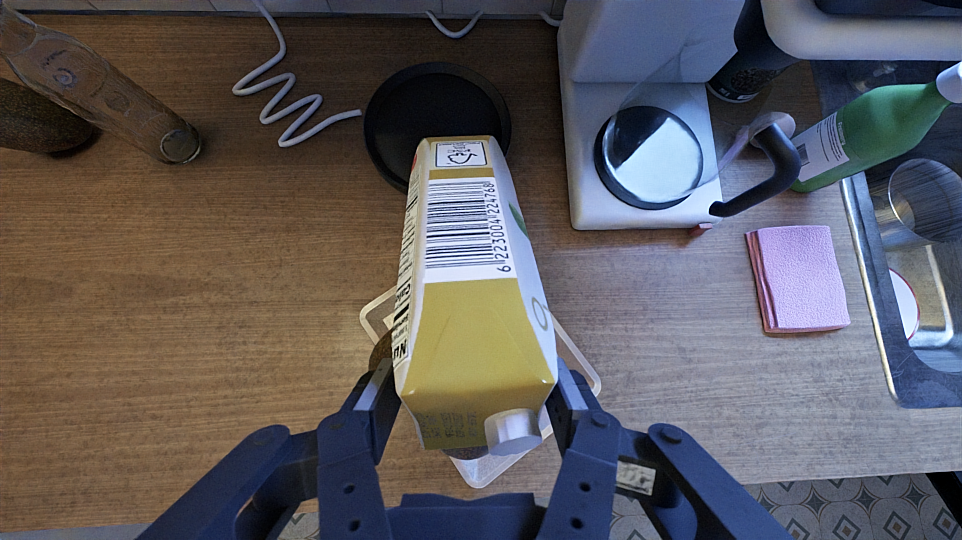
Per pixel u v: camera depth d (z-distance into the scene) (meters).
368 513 0.065
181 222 0.384
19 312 0.359
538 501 1.173
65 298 0.364
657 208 0.371
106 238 0.377
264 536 0.084
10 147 0.352
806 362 0.388
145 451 0.341
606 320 0.386
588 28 0.327
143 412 0.347
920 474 1.248
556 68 0.443
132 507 0.332
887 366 0.389
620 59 0.358
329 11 0.437
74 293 0.365
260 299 0.373
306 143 0.408
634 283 0.396
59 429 0.341
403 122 0.401
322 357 0.365
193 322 0.365
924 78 0.464
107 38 0.421
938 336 0.580
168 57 0.420
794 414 0.377
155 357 0.357
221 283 0.374
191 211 0.387
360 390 0.122
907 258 0.603
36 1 0.410
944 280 0.591
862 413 0.381
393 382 0.129
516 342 0.113
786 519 1.199
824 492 1.221
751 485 1.214
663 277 0.399
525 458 0.356
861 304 0.404
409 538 0.066
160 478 0.337
